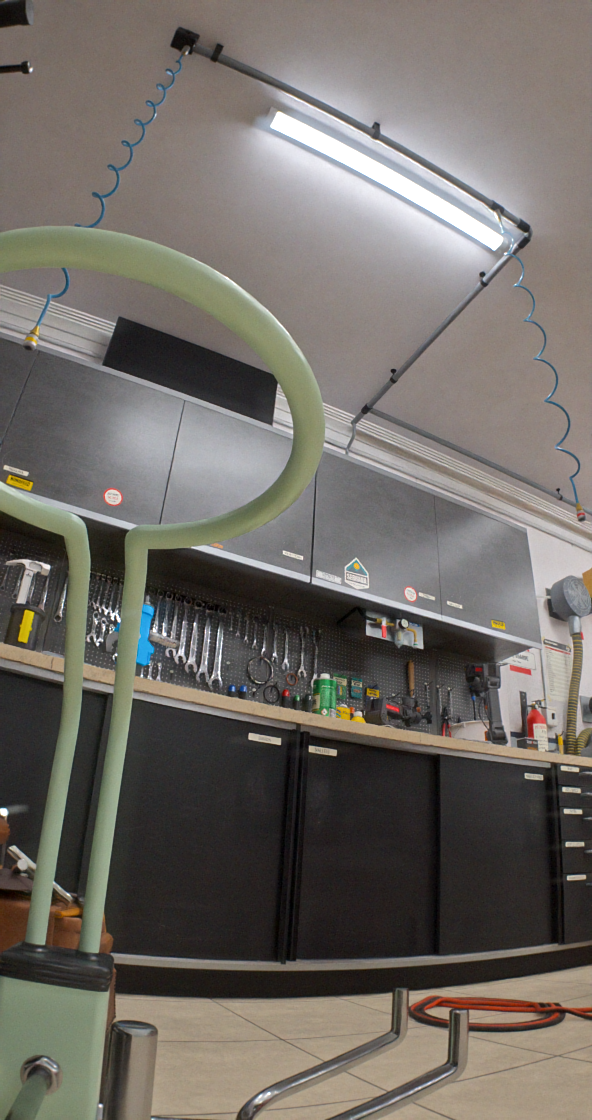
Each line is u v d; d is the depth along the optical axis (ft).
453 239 8.763
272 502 0.716
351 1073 2.961
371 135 7.191
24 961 0.760
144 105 7.203
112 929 4.724
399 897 6.107
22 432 7.931
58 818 0.933
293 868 5.641
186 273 0.451
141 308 10.424
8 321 10.082
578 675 12.276
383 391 11.463
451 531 10.908
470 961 6.157
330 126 7.378
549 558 14.168
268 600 9.925
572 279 9.076
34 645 5.591
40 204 8.577
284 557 9.013
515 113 6.874
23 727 5.229
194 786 5.613
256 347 0.509
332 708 6.983
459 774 7.013
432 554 10.435
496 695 8.996
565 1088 2.471
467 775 7.059
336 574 9.312
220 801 5.659
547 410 11.820
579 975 6.068
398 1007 0.986
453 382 11.455
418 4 5.810
